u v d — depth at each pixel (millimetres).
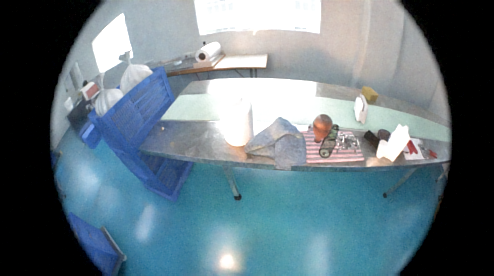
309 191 1275
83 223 529
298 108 871
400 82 1493
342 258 780
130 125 750
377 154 568
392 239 715
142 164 877
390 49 1102
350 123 758
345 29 1298
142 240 934
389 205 980
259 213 1177
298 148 630
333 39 1452
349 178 1304
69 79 2046
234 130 612
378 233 826
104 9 942
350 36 1344
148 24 1467
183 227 1085
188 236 1029
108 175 1443
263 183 1379
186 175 1426
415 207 816
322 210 1128
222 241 1012
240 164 648
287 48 1691
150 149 714
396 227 782
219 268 843
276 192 1304
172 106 996
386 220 884
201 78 2179
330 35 1425
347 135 634
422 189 915
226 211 1202
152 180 988
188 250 937
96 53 1755
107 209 1087
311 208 1158
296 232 1027
